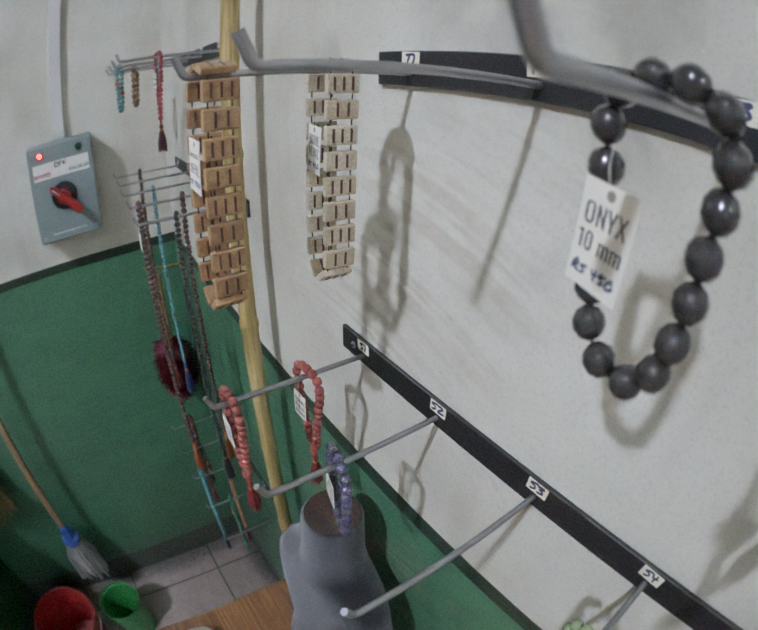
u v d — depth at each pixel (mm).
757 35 93
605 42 148
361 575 433
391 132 281
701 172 135
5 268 789
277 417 676
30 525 1030
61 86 712
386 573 507
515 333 243
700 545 163
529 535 273
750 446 138
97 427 1092
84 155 763
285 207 444
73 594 1029
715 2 101
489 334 261
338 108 214
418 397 333
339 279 391
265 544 1297
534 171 203
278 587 615
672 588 175
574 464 228
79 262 910
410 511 404
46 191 739
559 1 156
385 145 289
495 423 276
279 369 598
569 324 211
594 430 212
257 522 1257
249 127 472
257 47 407
